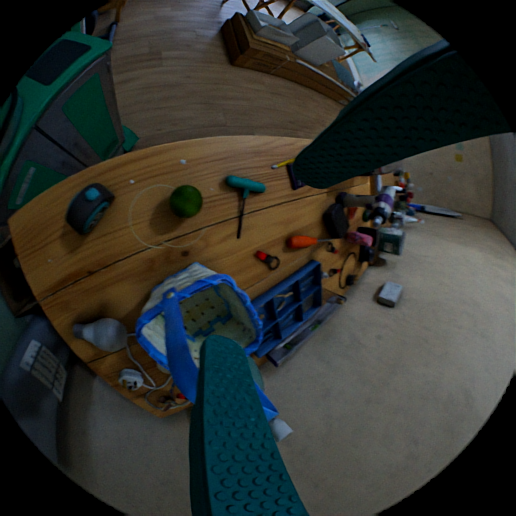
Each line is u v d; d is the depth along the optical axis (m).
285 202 0.389
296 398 0.375
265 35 0.530
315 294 0.544
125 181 0.199
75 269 0.177
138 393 0.269
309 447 0.223
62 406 0.210
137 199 0.218
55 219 0.141
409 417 0.171
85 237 0.180
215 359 0.067
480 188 0.768
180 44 0.507
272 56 0.698
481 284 0.334
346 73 1.153
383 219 0.354
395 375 0.316
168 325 0.128
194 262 0.280
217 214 0.299
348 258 0.650
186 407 0.361
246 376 0.063
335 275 0.612
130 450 0.186
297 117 1.220
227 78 0.803
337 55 0.660
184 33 0.457
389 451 0.114
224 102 0.865
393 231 0.756
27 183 0.106
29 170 0.097
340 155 0.056
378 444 0.153
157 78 0.574
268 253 0.388
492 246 0.436
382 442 0.152
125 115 0.578
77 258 0.177
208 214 0.290
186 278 0.222
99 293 0.207
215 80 0.770
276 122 1.122
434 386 0.197
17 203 0.095
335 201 0.502
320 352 0.507
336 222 0.459
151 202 0.231
